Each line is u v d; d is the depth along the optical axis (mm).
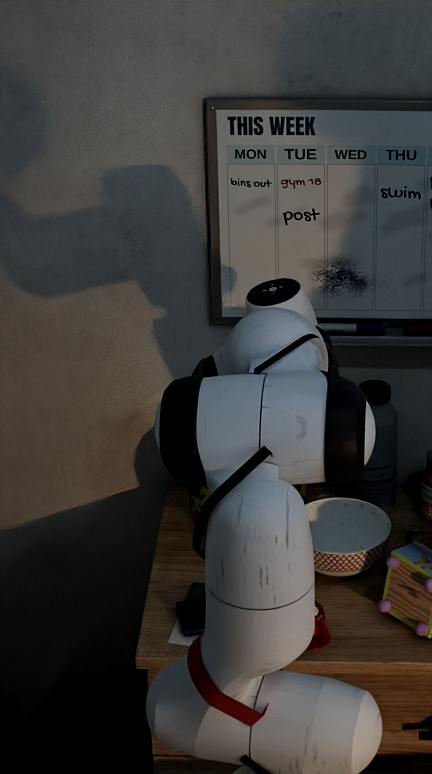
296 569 1542
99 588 2691
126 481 2582
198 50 2223
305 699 1640
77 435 2547
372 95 2233
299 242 2340
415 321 2387
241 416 1552
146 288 2411
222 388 1573
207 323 2431
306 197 2305
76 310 2439
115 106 2273
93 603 2707
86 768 2548
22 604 2721
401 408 2475
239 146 2275
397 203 2297
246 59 2223
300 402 1555
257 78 2236
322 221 2321
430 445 2503
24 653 2774
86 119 2287
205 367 1803
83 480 2587
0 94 2278
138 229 2365
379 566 2331
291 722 1631
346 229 2324
